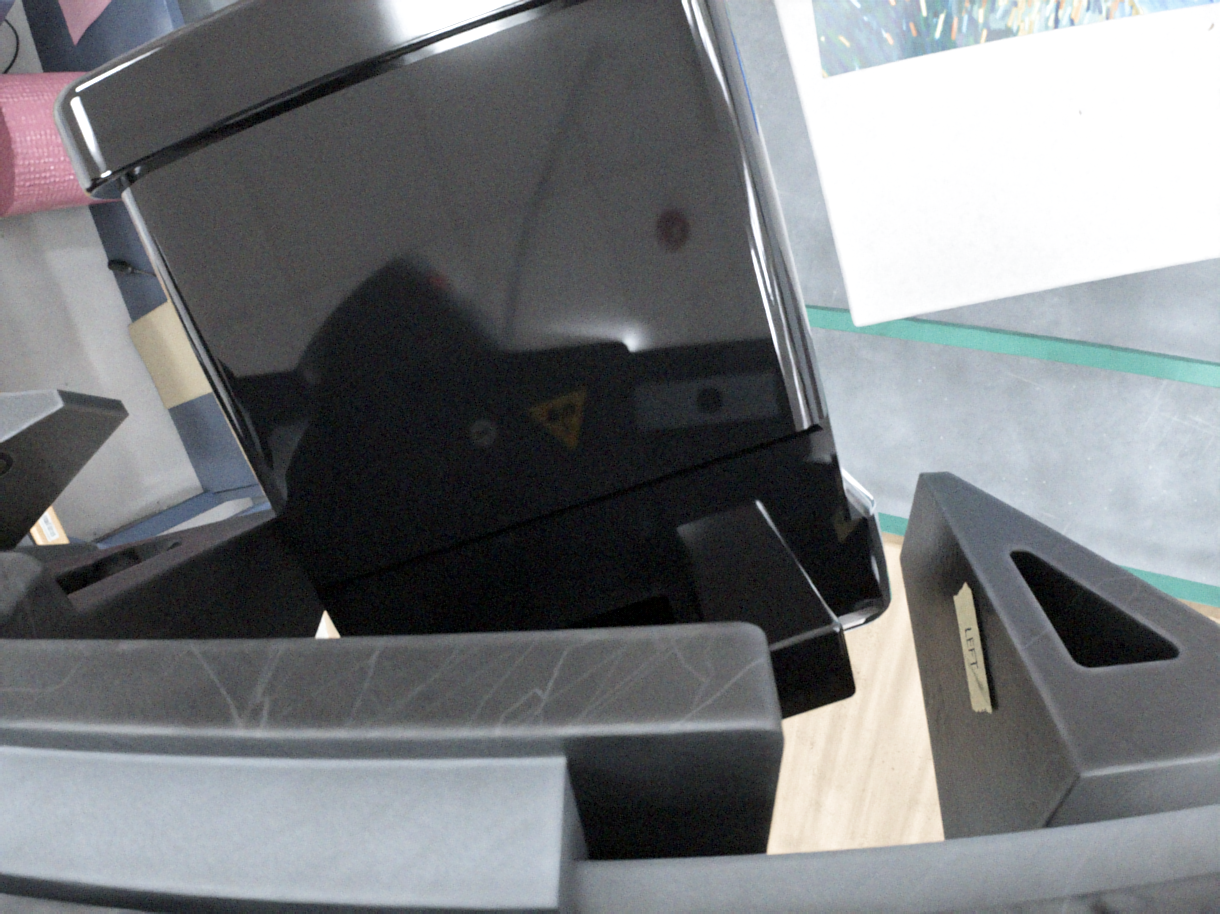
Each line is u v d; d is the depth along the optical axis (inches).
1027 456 45.62
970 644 3.11
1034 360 43.28
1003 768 2.83
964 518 3.37
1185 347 38.89
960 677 3.26
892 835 21.42
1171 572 43.73
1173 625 2.71
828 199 16.51
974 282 15.70
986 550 3.18
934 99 14.65
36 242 65.38
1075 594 3.00
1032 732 2.58
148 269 66.45
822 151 16.15
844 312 42.71
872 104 15.26
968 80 14.20
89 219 70.12
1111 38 12.67
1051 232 14.57
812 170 45.24
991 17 13.51
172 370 70.64
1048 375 43.21
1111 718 2.40
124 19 55.40
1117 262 14.17
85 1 56.83
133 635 2.46
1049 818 2.45
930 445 48.43
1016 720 2.71
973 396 45.88
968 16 13.70
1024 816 2.64
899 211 15.88
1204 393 39.23
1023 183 14.47
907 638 18.67
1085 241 14.32
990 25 13.58
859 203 16.22
